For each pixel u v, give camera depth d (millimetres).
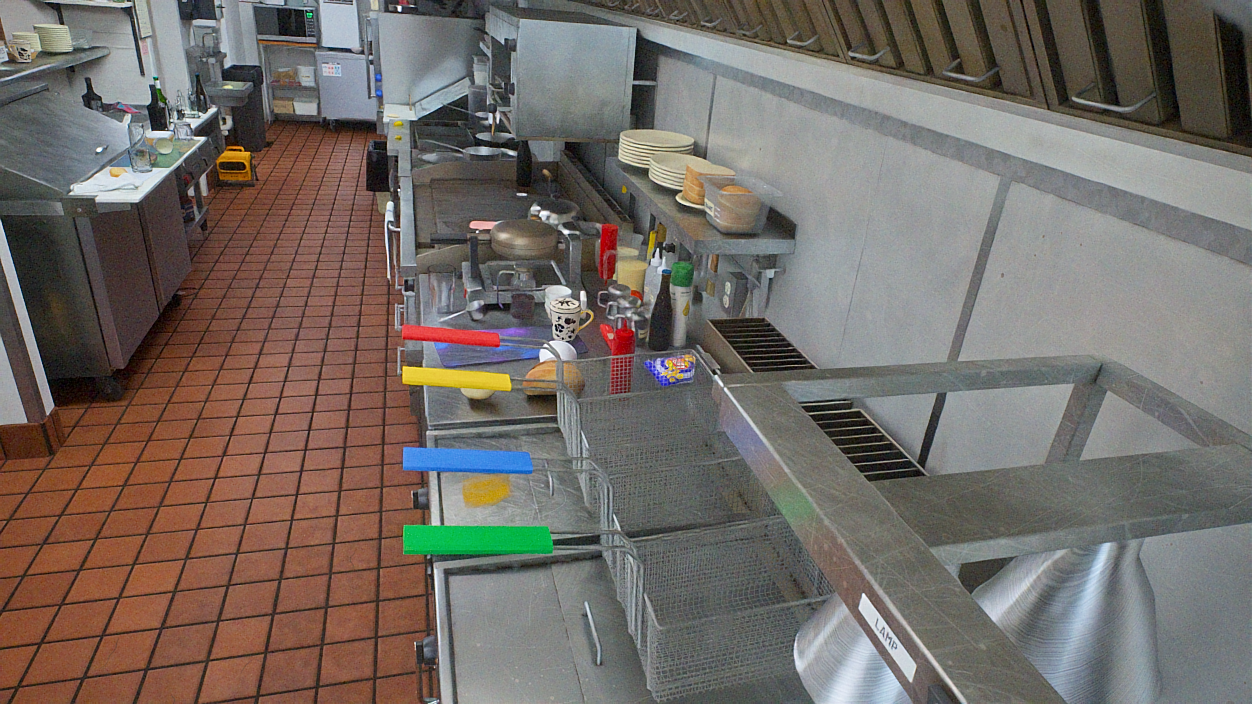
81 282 3024
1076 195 1008
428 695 2120
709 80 2220
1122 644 618
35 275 2969
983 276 1184
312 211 6011
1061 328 1045
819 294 1668
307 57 8934
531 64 2514
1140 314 930
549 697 1082
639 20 2594
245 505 2777
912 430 1373
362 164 7516
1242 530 825
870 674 582
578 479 1558
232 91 5936
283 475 2955
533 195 3504
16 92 3392
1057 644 632
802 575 1316
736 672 1097
